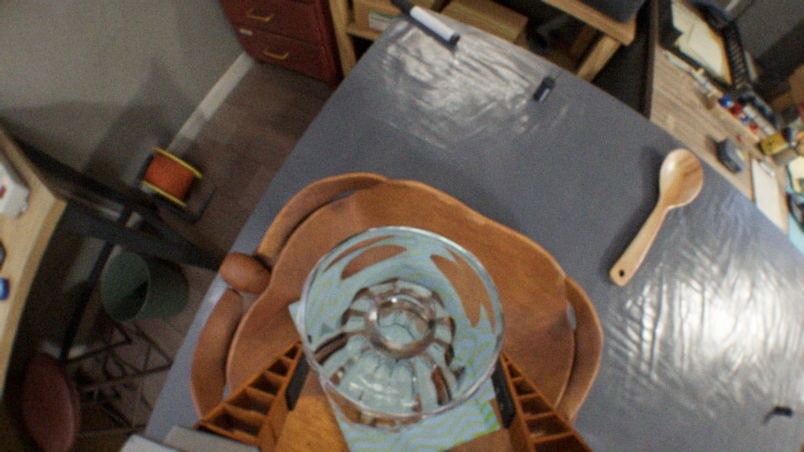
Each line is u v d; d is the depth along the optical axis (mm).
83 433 592
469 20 808
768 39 482
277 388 100
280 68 1333
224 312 256
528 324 287
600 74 1004
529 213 349
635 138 382
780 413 271
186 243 956
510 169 361
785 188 447
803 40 392
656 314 324
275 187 349
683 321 322
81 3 504
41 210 328
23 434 496
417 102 380
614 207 355
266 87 1305
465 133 371
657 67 494
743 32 528
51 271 766
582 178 363
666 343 315
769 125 453
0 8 291
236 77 1284
